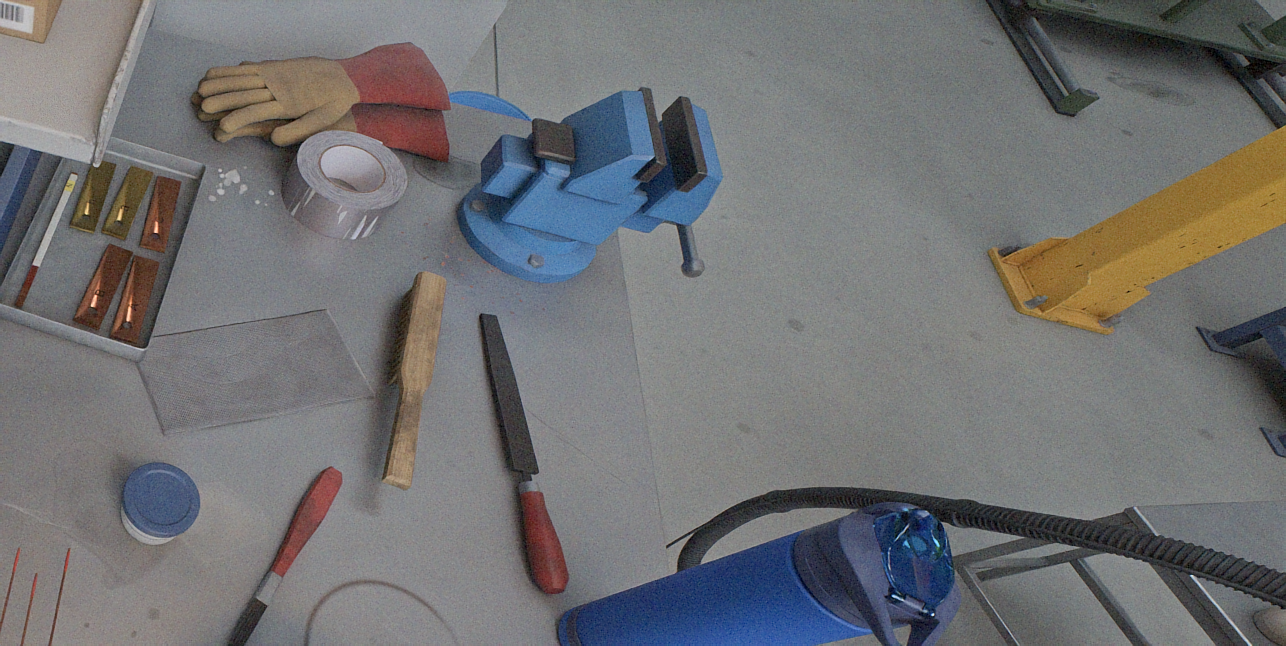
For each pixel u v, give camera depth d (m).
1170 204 1.886
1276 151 1.733
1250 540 1.235
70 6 0.316
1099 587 1.472
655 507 0.718
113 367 0.750
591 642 0.610
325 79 0.924
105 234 0.834
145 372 0.746
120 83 0.273
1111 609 1.457
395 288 0.830
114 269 0.801
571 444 0.746
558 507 0.710
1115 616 1.452
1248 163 1.772
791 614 0.466
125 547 0.658
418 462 0.723
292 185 0.859
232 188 0.888
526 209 0.813
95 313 0.770
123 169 0.887
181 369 0.752
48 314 0.772
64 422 0.715
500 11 1.023
